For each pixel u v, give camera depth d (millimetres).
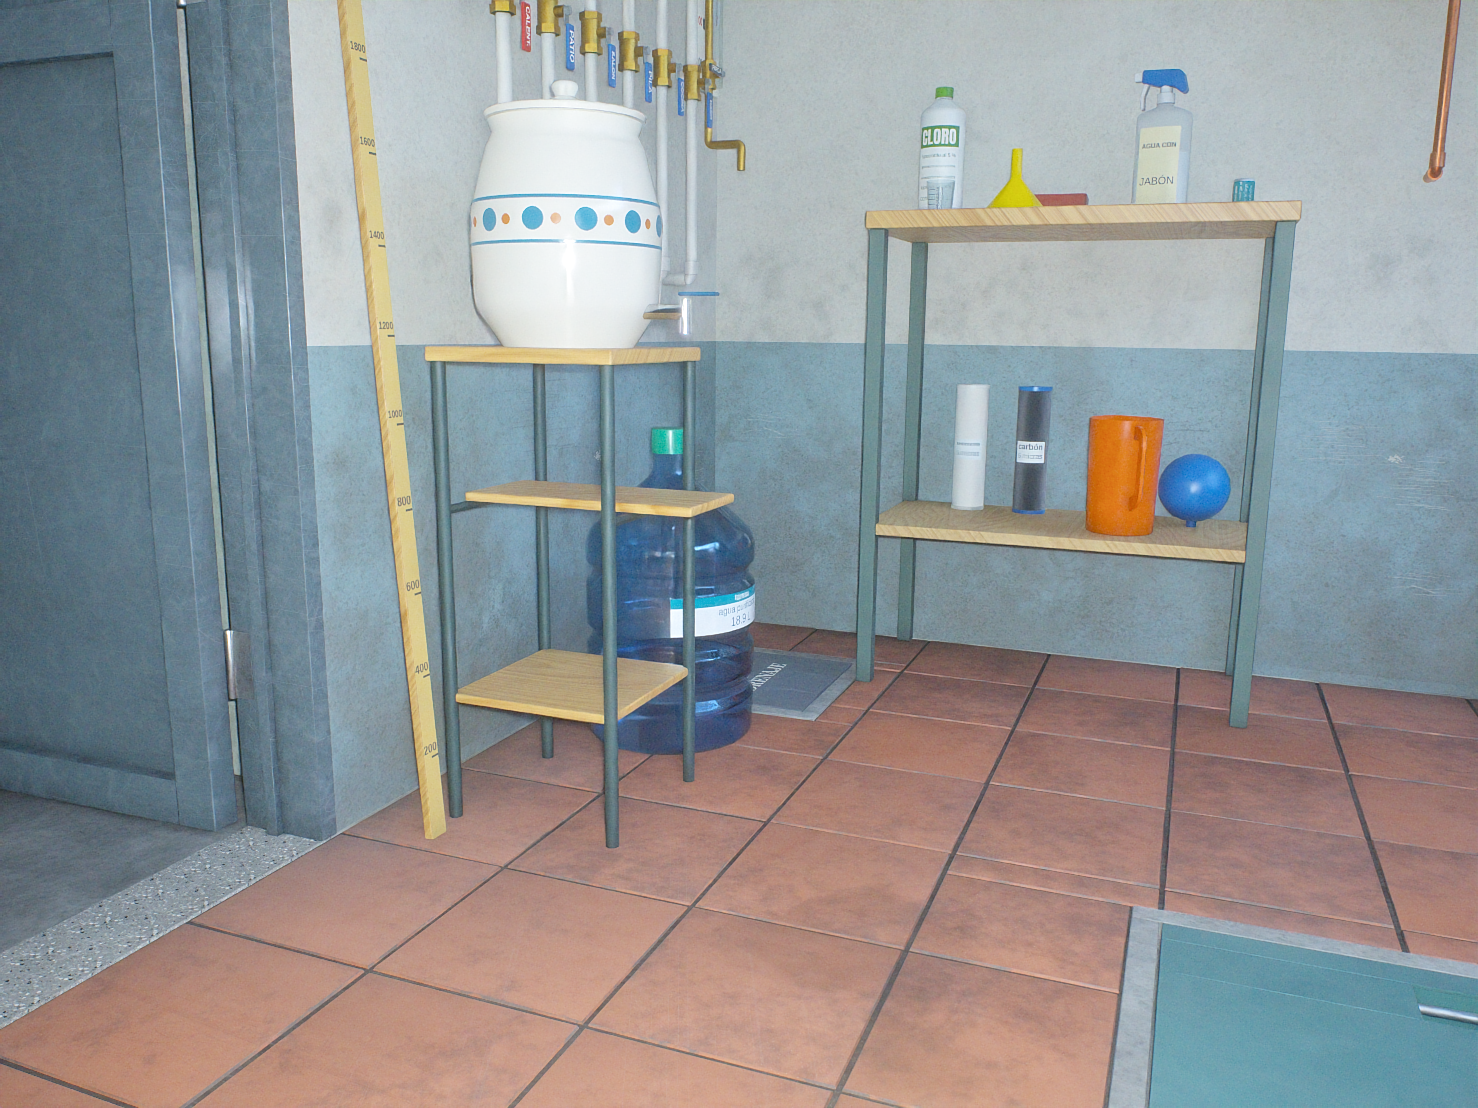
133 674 1482
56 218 1391
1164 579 2253
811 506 2496
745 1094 981
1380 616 2122
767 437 2506
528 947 1212
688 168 2175
